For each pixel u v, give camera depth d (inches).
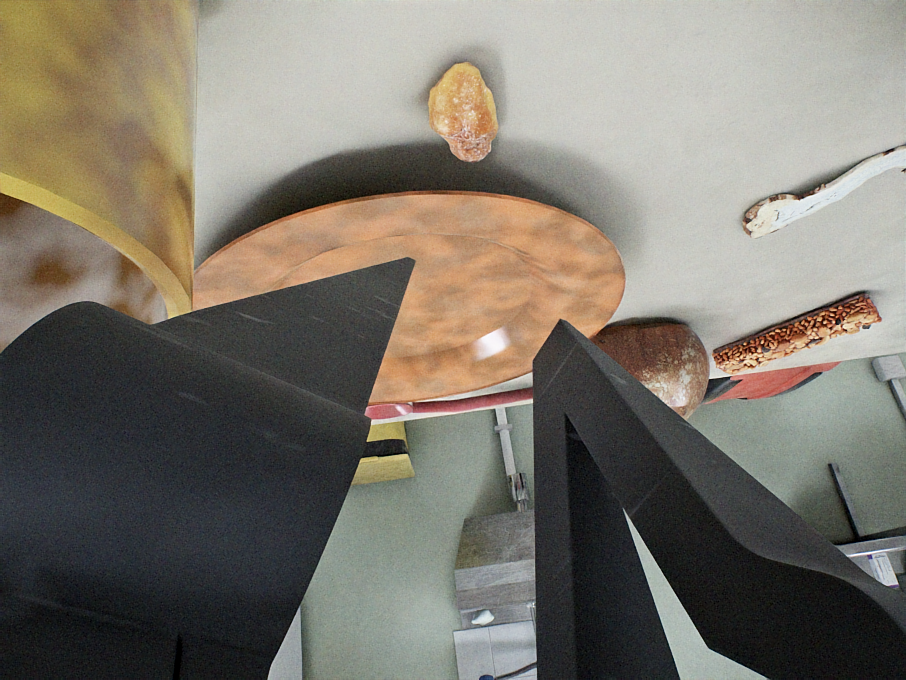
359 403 2.13
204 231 9.68
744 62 8.02
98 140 3.57
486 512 82.99
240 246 8.97
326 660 76.17
